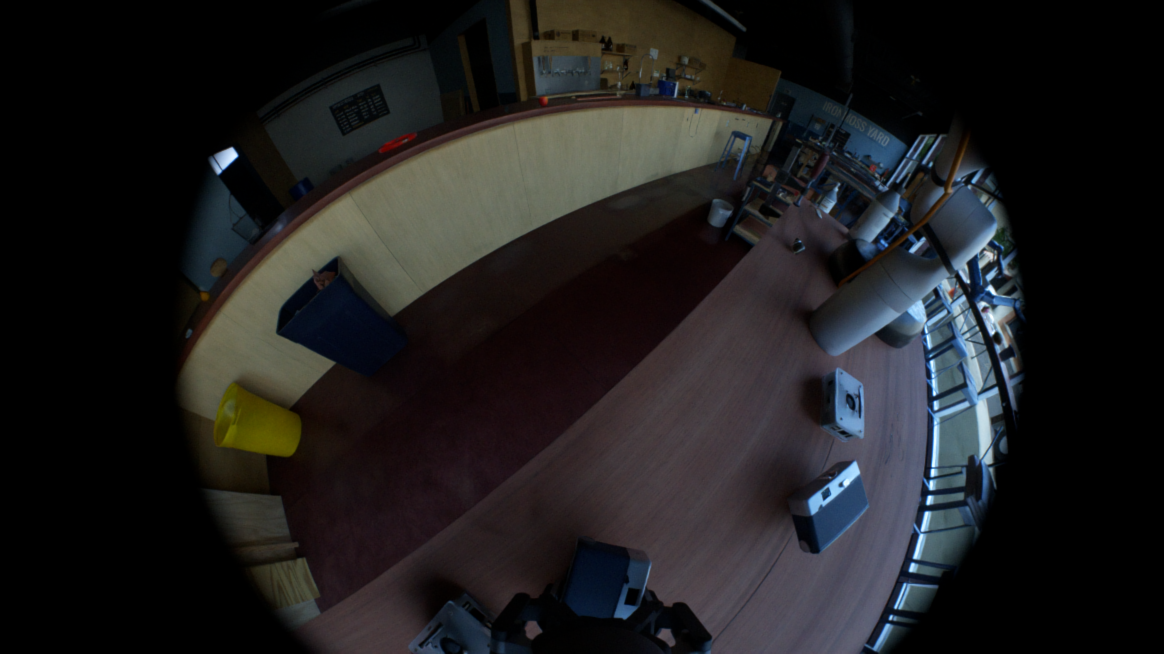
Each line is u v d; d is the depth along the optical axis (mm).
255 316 647
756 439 247
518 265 1881
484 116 1187
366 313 1070
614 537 197
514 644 69
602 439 250
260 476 673
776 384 285
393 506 924
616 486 224
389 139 4073
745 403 272
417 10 1852
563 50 2084
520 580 168
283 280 744
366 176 810
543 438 1211
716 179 3109
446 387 1326
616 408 268
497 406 1288
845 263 381
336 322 923
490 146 1297
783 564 166
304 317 735
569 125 1555
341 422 1121
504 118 1134
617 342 1531
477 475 1083
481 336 1523
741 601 150
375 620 105
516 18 1520
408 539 844
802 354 311
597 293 1738
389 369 1359
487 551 181
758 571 166
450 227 1523
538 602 118
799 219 560
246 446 535
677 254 2015
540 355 1467
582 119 1578
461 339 1506
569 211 2293
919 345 334
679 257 1994
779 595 145
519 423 1246
